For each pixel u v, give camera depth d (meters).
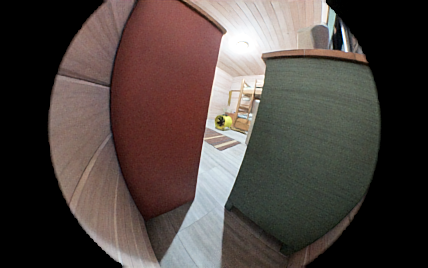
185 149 0.335
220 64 3.153
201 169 0.779
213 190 0.577
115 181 0.138
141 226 0.194
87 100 0.064
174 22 0.166
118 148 0.176
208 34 0.246
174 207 0.382
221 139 1.669
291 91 0.231
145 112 0.208
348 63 0.086
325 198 0.135
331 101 0.147
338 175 0.122
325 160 0.158
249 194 0.342
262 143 0.311
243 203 0.361
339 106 0.131
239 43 1.727
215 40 0.273
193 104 0.303
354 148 0.097
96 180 0.069
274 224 0.238
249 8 0.797
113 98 0.145
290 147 0.240
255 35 1.374
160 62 0.193
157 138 0.250
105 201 0.072
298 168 0.216
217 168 0.836
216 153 1.126
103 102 0.114
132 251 0.060
